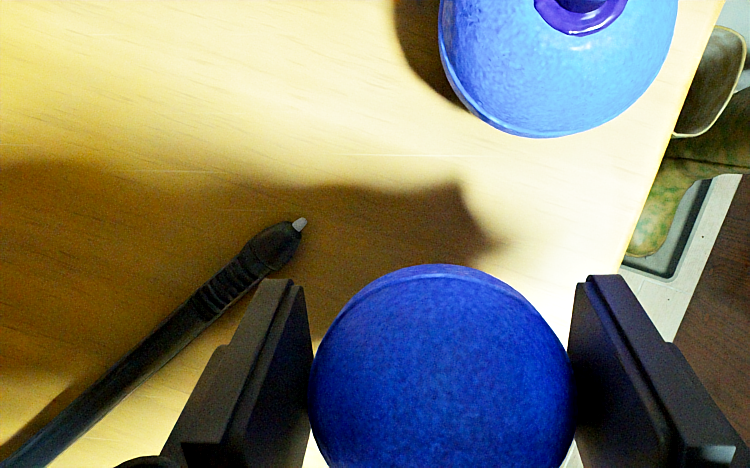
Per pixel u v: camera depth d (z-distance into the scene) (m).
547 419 0.081
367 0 0.140
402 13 0.140
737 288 0.852
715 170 0.747
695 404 0.063
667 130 0.138
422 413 0.076
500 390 0.077
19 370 0.165
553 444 0.082
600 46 0.091
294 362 0.090
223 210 0.152
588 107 0.101
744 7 0.628
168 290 0.157
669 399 0.064
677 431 0.060
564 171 0.141
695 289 0.974
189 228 0.153
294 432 0.089
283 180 0.149
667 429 0.061
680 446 0.059
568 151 0.140
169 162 0.151
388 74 0.142
